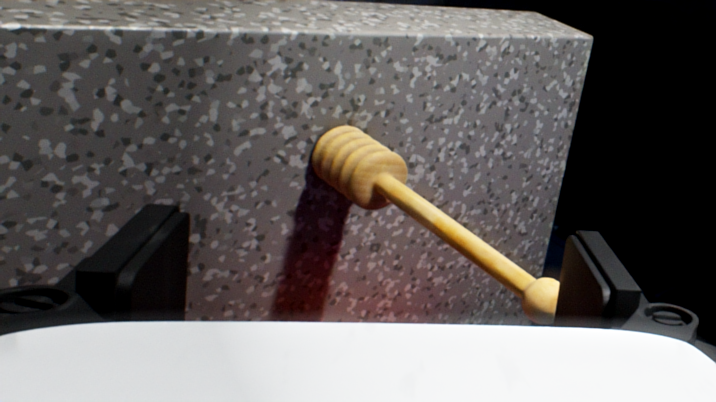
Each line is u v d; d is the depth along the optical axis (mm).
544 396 92
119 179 213
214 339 96
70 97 197
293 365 91
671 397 99
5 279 201
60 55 192
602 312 152
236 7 243
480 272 343
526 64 316
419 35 271
